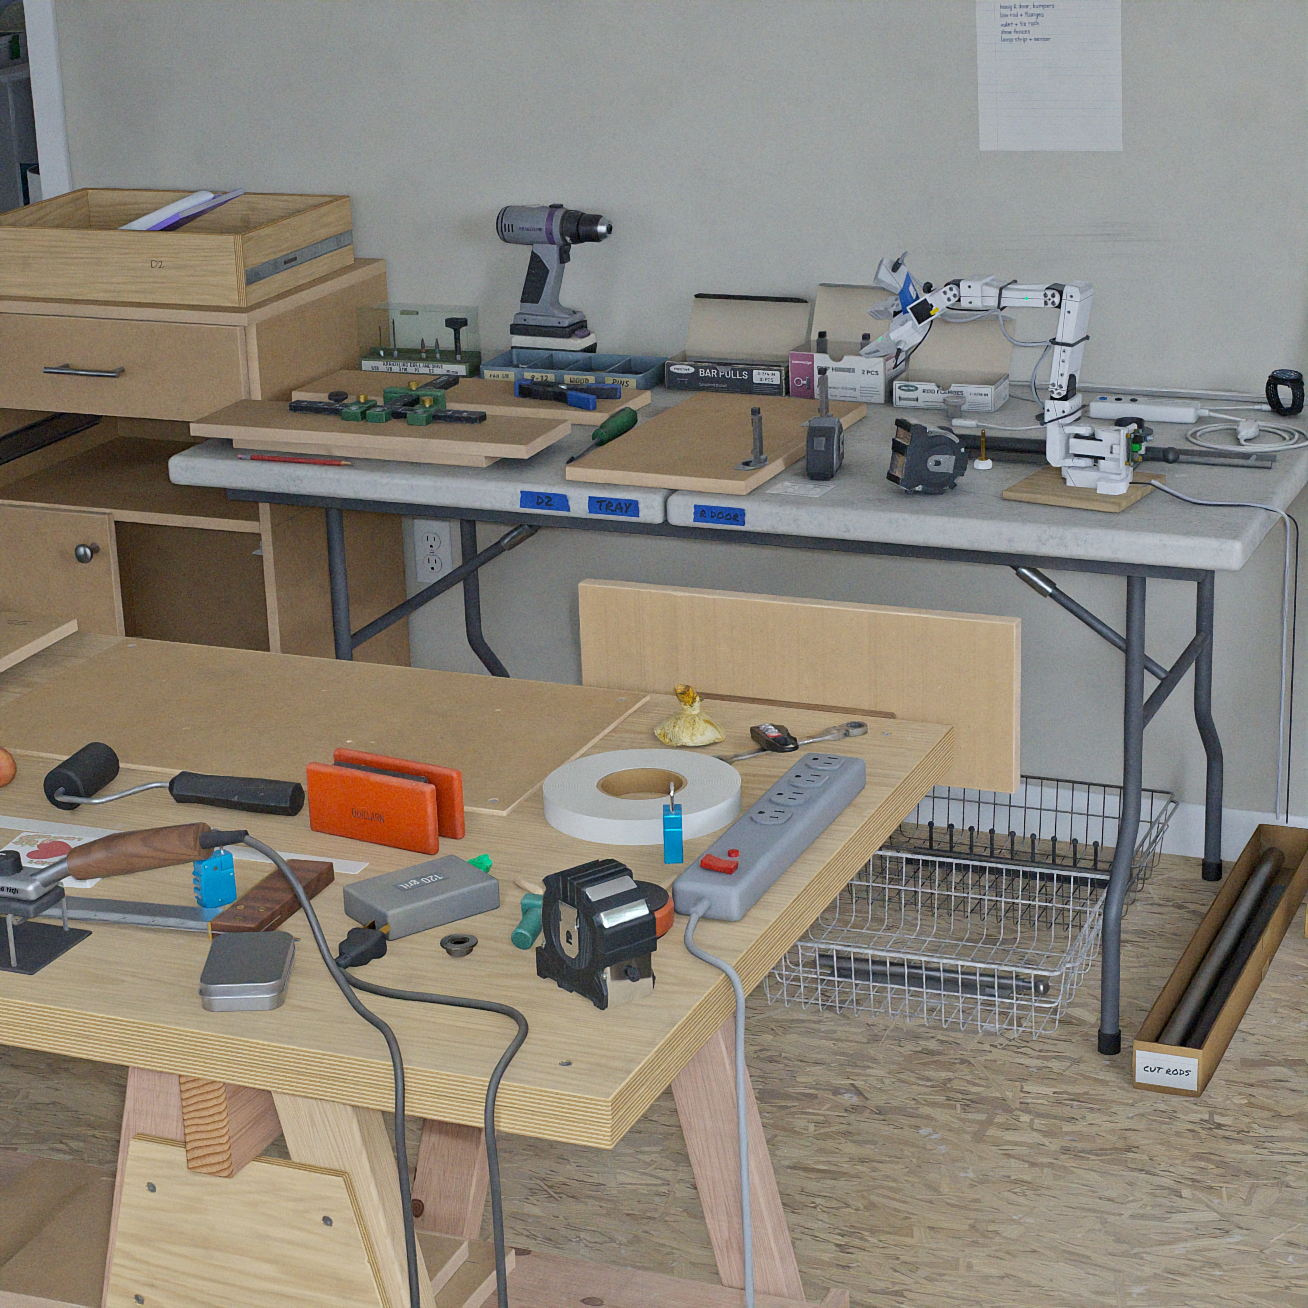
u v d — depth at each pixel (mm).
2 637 2774
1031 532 3594
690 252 4510
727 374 4308
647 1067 1957
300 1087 2000
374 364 4510
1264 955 4033
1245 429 3947
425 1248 2715
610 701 2637
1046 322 4318
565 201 4567
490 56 4542
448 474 3921
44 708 2672
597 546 4732
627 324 4590
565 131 4531
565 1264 2753
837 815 2349
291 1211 2107
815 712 2605
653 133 4474
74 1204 2817
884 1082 3784
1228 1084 3745
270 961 2077
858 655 2599
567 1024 2011
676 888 2169
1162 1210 3442
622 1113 1926
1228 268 4186
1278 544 4282
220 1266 2150
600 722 2585
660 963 2102
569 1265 2751
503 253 4638
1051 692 4496
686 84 4428
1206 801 4344
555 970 2069
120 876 2293
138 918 2196
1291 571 4286
